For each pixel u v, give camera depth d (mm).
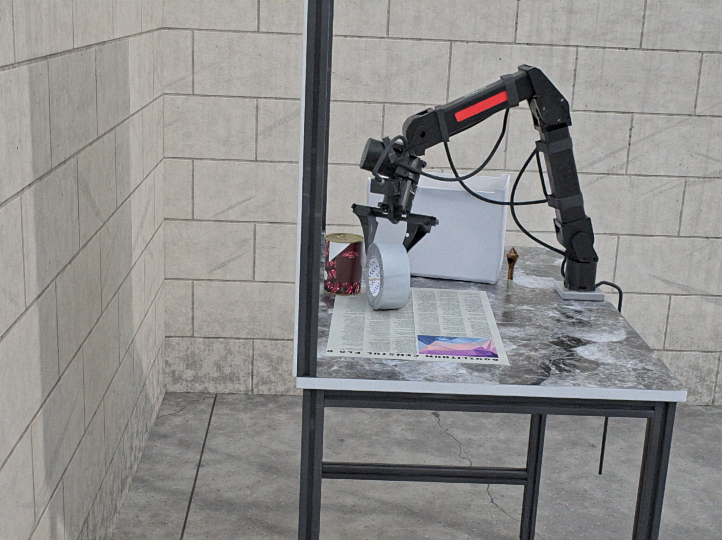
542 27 3215
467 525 2705
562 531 2697
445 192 2055
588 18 3214
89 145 2159
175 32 3170
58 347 1942
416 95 3255
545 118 1899
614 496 2902
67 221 1982
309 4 1395
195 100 3229
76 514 2146
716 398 3584
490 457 3112
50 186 1843
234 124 3254
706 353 3537
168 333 3432
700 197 3386
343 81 3233
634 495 2913
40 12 1738
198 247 3357
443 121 1893
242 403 3429
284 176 3306
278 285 3404
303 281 1500
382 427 3291
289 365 3481
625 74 3266
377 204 2089
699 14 3226
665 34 3238
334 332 1748
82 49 2065
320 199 1468
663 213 3395
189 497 2784
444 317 1858
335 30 3190
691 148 3340
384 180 1846
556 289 2057
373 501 2809
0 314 1564
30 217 1716
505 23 3207
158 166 3163
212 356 3460
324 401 1563
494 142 3306
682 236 3420
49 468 1901
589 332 1812
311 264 1500
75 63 2008
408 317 1848
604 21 3219
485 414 3432
